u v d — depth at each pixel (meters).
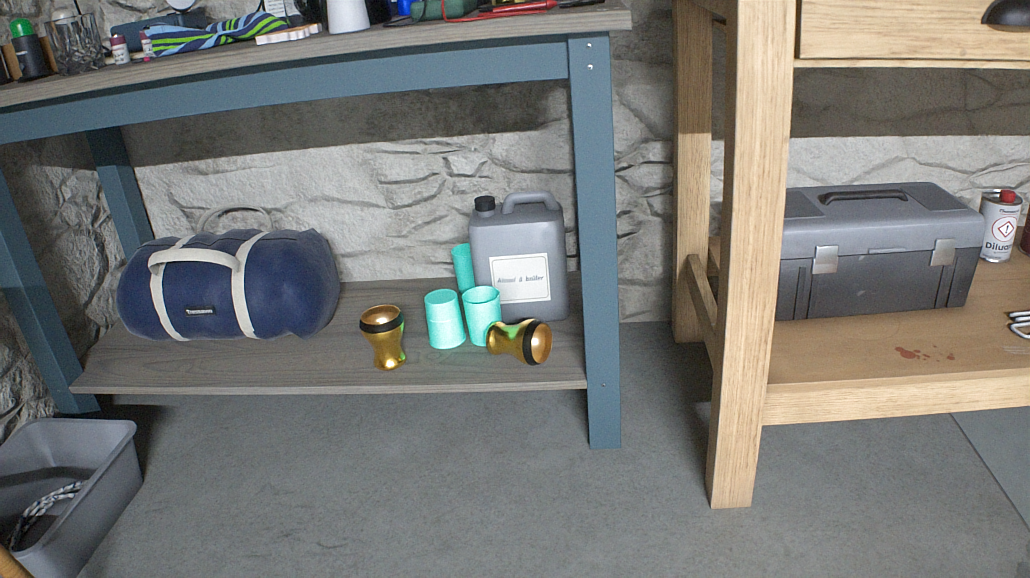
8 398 1.220
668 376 1.445
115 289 1.589
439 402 1.425
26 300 1.177
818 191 1.197
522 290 1.339
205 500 1.186
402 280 1.606
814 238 1.063
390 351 1.243
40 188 1.333
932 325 1.085
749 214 0.847
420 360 1.283
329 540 1.089
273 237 1.380
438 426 1.352
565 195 1.519
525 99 1.422
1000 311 1.102
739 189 0.832
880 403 1.001
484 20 0.881
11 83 1.067
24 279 1.168
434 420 1.371
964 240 1.061
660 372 1.460
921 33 0.734
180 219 1.599
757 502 1.093
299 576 1.020
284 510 1.157
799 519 1.048
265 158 1.514
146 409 1.464
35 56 1.050
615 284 1.089
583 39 0.913
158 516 1.150
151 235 1.593
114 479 1.130
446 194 1.534
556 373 1.211
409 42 0.899
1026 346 0.999
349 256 1.622
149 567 1.039
